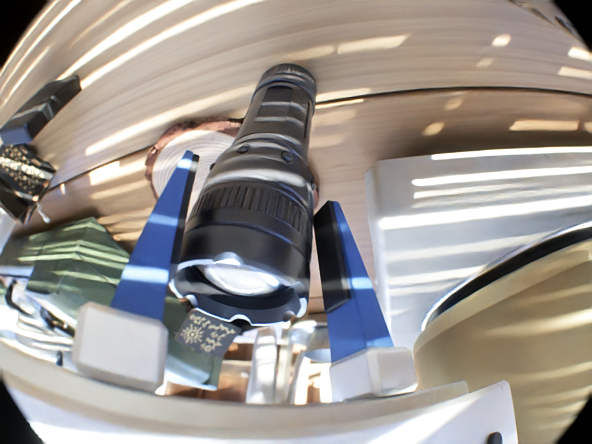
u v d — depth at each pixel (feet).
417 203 0.424
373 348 0.205
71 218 0.833
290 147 0.313
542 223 0.388
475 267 0.495
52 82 0.438
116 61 0.432
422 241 0.449
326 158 0.593
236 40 0.417
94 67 0.435
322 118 0.524
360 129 0.534
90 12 0.339
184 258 0.209
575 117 0.402
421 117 0.496
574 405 0.208
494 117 0.464
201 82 0.478
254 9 0.374
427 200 0.422
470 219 0.406
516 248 0.443
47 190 0.745
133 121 0.543
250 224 0.222
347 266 0.257
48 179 0.626
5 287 1.730
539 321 0.329
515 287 0.393
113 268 0.799
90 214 0.803
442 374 0.461
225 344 0.983
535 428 0.238
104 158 0.624
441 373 0.465
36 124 0.359
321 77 0.462
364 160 0.587
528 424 0.252
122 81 0.468
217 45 0.423
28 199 0.557
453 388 0.224
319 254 0.288
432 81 0.438
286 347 1.141
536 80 0.378
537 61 0.349
